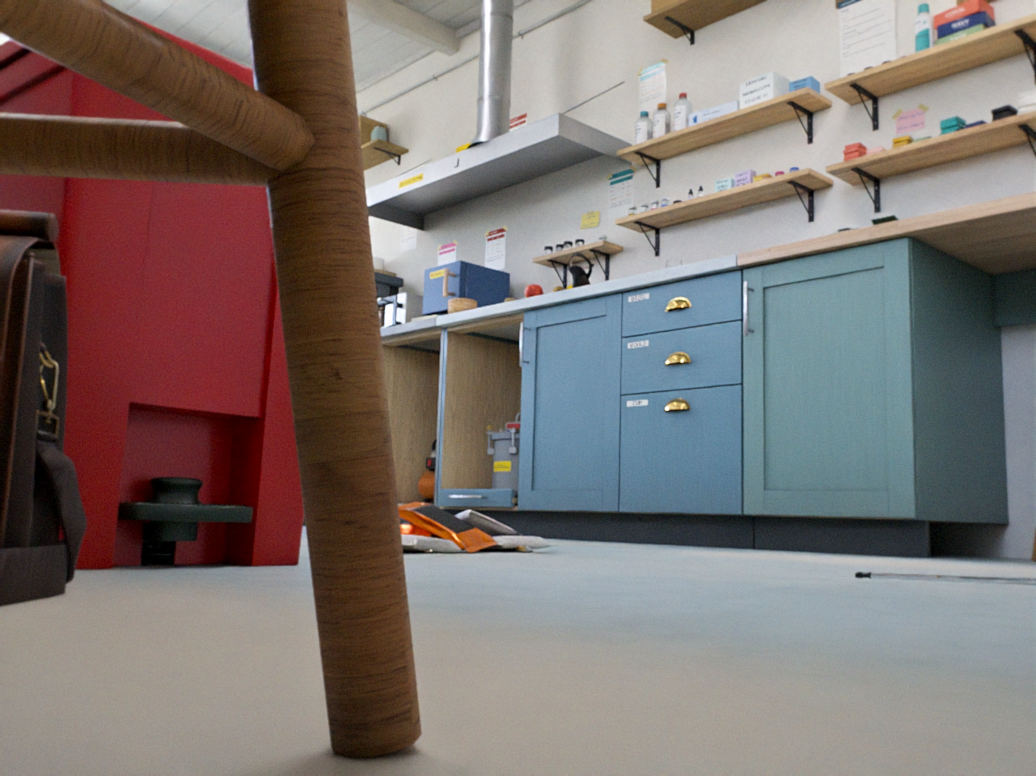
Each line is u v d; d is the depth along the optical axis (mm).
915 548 2570
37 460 750
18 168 290
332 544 278
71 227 1041
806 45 3668
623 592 963
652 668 466
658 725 335
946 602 967
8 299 685
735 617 738
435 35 5194
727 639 594
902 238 2637
